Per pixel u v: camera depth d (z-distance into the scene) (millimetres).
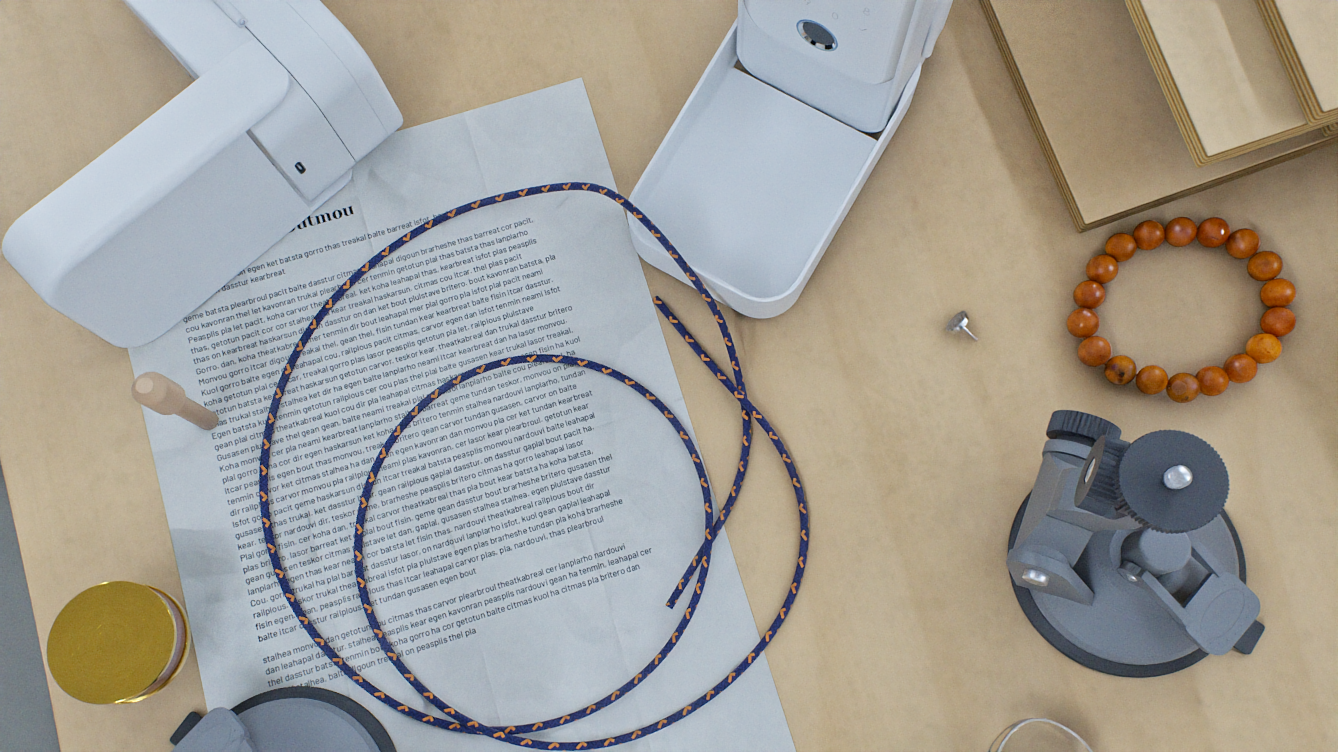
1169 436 390
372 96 518
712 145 553
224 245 528
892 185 551
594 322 543
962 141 554
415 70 571
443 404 537
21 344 550
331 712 501
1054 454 472
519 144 562
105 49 578
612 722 506
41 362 548
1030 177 549
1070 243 542
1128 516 409
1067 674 504
